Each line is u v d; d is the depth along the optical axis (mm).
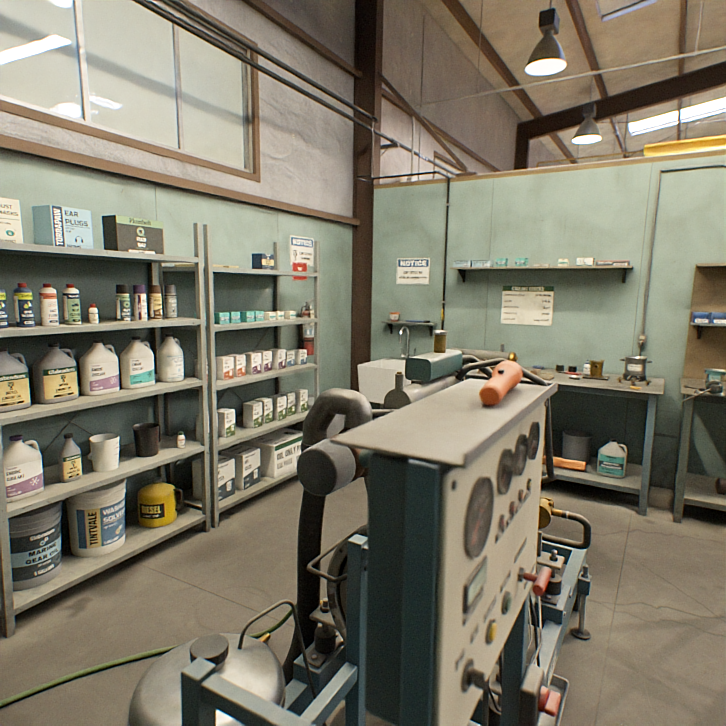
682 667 2320
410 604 630
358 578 1298
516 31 7262
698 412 4173
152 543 3074
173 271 3497
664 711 2081
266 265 3882
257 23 4078
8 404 2437
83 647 2374
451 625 645
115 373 2885
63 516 3076
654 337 4256
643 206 4186
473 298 4947
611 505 3989
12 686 2158
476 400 908
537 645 1701
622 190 4243
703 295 4046
